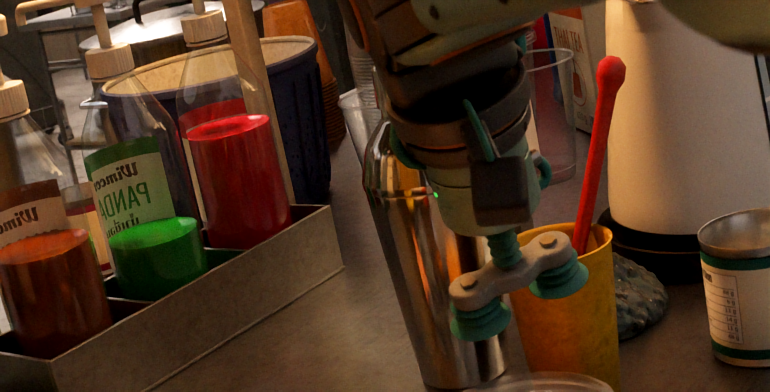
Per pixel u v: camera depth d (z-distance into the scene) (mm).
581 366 792
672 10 295
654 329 902
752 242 857
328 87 1659
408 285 863
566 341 787
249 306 1077
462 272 851
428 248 846
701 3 278
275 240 1104
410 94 616
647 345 879
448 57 516
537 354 801
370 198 863
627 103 983
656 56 952
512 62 621
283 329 1056
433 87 617
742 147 952
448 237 843
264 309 1091
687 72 946
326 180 1419
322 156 1408
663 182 969
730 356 816
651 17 941
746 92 950
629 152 990
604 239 812
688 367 832
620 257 937
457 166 625
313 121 1385
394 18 512
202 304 1034
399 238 852
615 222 1026
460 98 675
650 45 953
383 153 845
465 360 869
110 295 1080
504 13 420
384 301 1071
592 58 1380
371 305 1069
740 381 795
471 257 851
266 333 1055
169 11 1935
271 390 941
